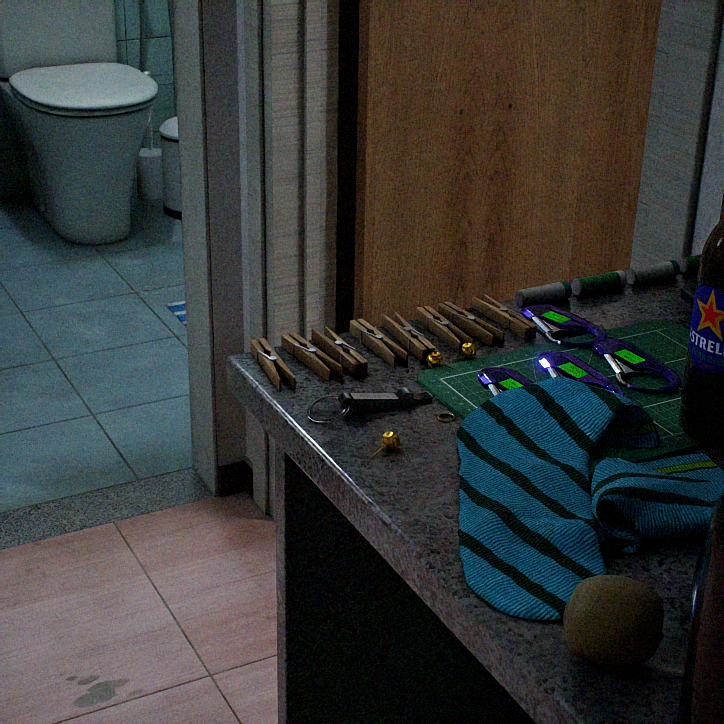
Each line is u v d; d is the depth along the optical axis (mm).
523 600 707
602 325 1047
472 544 753
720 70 1158
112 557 2303
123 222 3695
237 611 2169
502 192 2287
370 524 803
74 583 2232
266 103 2081
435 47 2106
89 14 3750
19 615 2149
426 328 1035
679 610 708
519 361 978
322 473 856
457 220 2267
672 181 1230
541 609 700
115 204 3640
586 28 2228
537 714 662
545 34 2194
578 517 774
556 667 663
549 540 752
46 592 2207
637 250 1312
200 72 2130
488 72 2172
